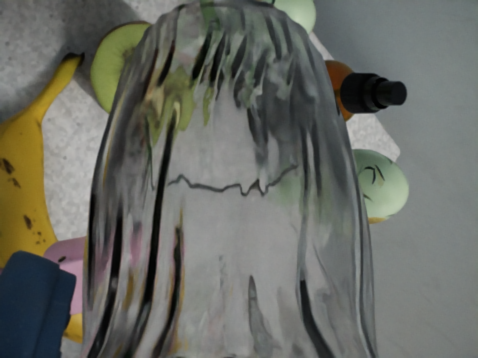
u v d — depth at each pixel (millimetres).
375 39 524
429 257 764
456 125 543
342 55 568
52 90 407
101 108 436
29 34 409
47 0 413
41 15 412
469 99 507
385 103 399
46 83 417
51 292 113
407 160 633
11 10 402
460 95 511
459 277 755
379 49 530
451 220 668
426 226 711
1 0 399
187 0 460
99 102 410
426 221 702
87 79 430
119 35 400
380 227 784
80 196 433
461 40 463
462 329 867
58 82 409
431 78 517
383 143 556
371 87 402
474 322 826
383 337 1103
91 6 427
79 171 432
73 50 424
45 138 419
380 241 814
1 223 380
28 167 387
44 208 395
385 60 537
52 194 424
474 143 546
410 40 498
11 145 384
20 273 113
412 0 464
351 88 411
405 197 441
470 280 743
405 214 720
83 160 433
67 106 425
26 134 390
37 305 109
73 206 431
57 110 422
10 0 402
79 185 432
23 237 384
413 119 575
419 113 563
